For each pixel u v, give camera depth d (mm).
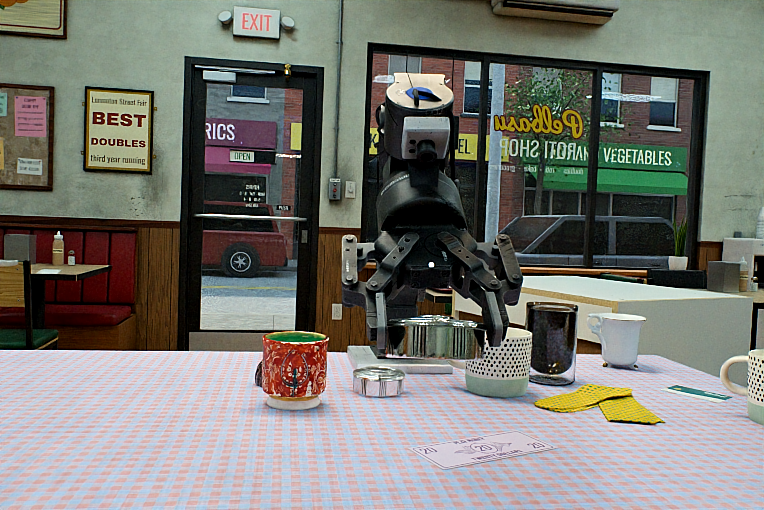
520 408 856
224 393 874
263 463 628
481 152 4814
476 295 502
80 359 1044
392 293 503
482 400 889
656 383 1031
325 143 4583
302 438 704
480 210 4833
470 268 491
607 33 4890
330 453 662
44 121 4260
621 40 4911
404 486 585
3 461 608
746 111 5111
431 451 677
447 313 3802
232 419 762
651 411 866
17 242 3632
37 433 688
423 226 535
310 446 680
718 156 5089
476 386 915
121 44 4331
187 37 4397
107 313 3893
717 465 671
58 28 4251
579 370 1106
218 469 608
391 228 537
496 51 4755
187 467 610
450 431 748
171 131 4409
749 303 1979
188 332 4547
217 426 734
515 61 4824
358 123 4614
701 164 5117
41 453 632
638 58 4941
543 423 793
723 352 1931
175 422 743
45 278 3180
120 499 536
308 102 4609
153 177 4403
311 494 561
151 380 928
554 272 4697
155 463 617
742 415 864
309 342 802
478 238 4841
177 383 917
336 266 4636
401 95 551
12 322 3789
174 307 4466
